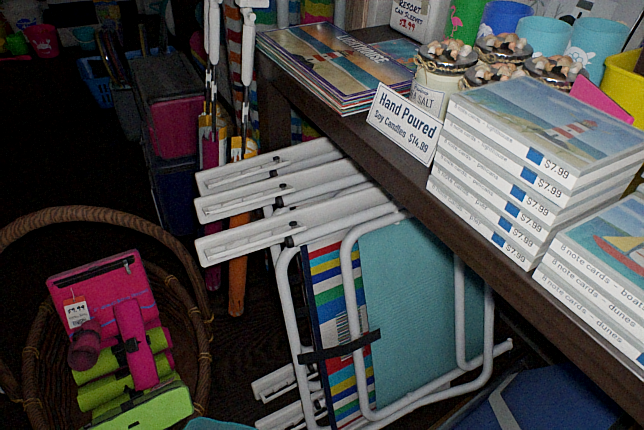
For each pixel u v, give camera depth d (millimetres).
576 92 486
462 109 397
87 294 1026
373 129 569
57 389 993
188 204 1382
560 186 335
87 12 2604
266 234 721
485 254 417
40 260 1362
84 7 2581
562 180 330
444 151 434
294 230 715
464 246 440
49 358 1003
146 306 1087
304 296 920
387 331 904
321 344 855
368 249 821
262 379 1042
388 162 514
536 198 354
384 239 832
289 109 840
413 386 1007
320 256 786
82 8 2579
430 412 1049
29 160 1759
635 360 323
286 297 778
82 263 1359
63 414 963
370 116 577
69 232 1459
